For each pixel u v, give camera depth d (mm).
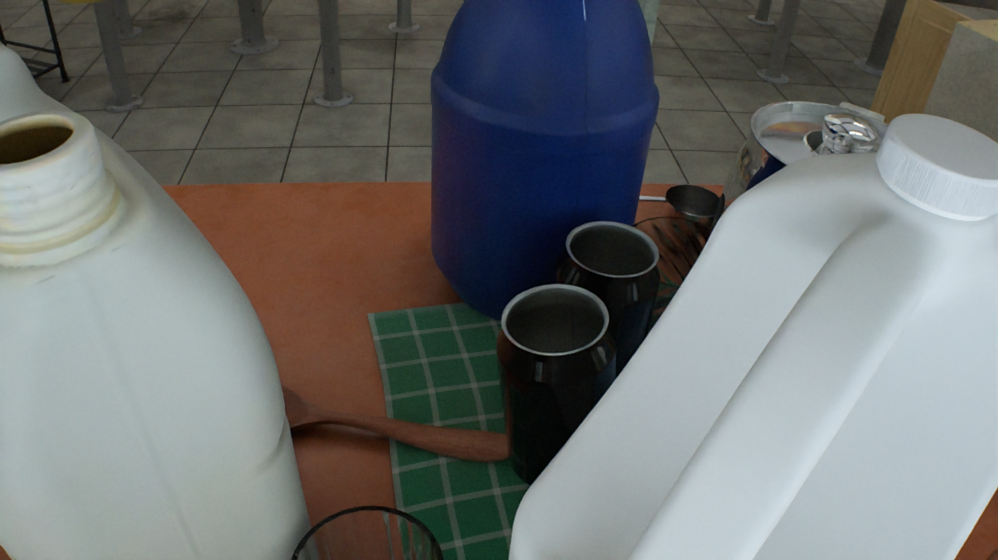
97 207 186
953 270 197
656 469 231
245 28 2759
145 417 222
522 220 487
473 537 426
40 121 188
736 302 244
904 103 2436
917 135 200
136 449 225
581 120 447
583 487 231
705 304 249
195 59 2726
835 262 189
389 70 2712
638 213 702
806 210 226
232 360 238
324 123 2365
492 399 510
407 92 2574
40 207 173
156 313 206
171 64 2684
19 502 204
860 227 199
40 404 191
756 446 174
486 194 484
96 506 223
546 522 225
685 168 2292
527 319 437
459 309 578
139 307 201
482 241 508
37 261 179
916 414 212
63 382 194
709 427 234
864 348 175
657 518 182
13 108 219
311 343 541
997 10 4313
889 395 217
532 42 428
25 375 184
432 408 500
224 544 282
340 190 699
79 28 2967
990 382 202
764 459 172
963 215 193
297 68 2690
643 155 500
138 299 199
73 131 186
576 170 465
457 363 534
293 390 505
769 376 178
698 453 180
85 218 183
